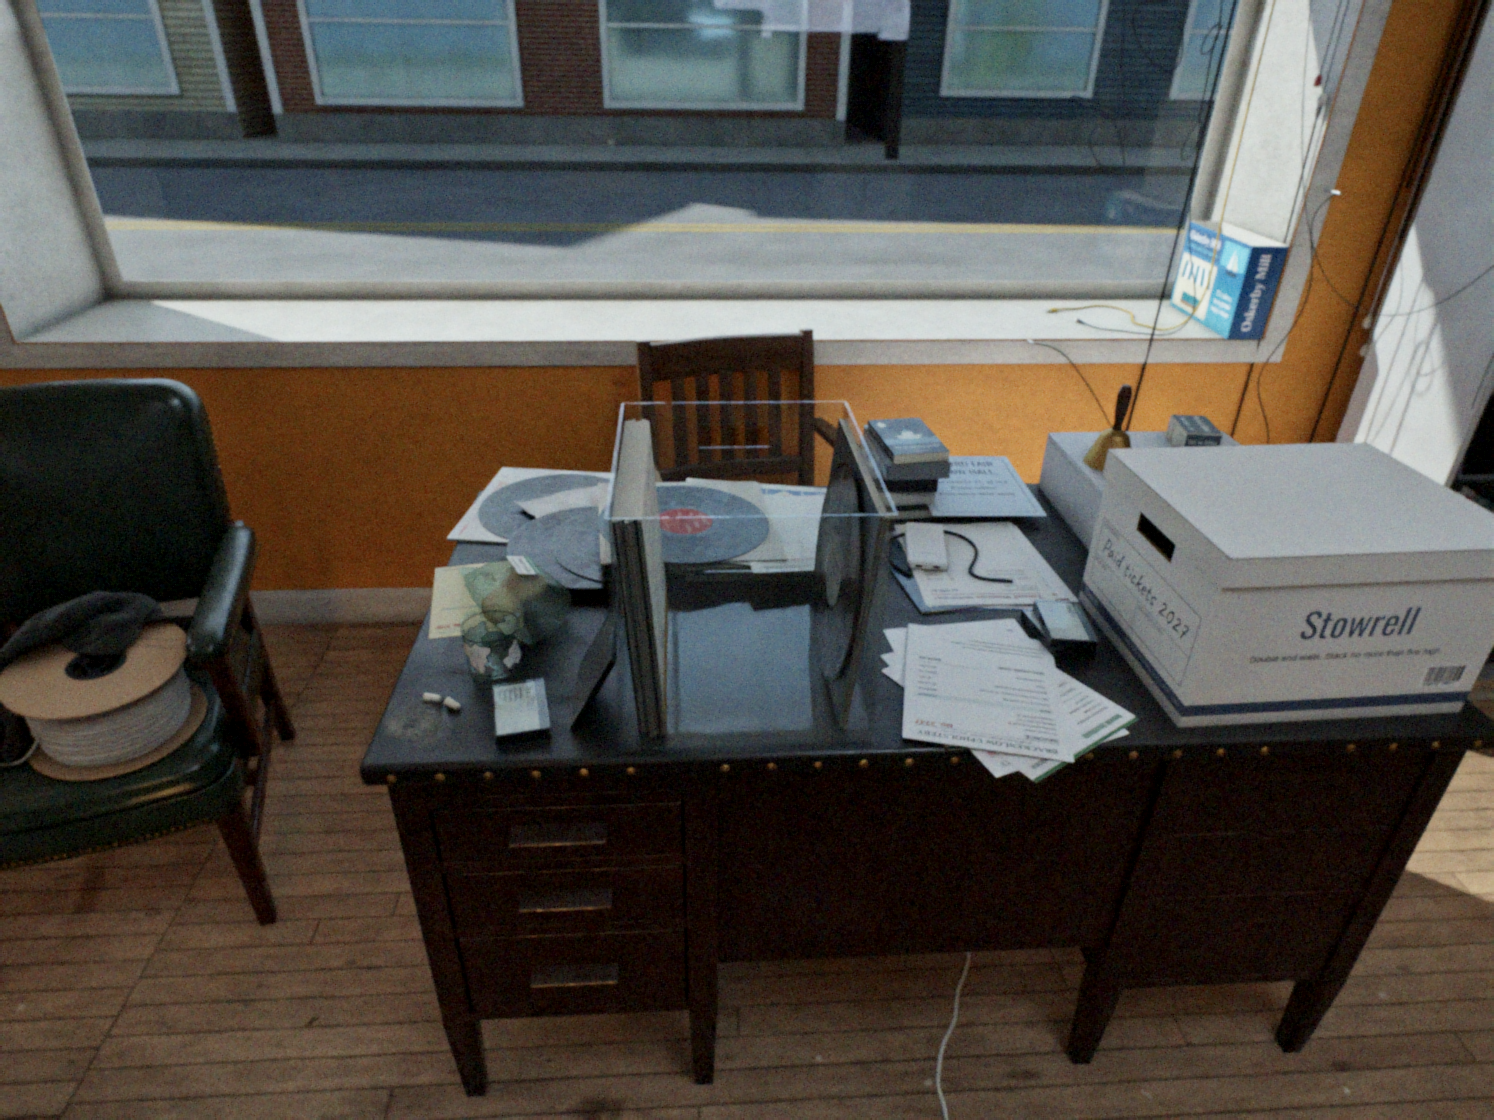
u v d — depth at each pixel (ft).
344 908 6.164
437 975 4.532
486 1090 5.122
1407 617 3.881
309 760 7.403
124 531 6.061
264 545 8.669
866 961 5.871
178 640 5.445
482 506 5.798
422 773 3.796
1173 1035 5.465
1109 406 8.508
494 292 9.068
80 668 5.277
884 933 4.646
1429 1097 5.166
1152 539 4.823
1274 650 3.899
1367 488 4.206
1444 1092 5.192
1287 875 4.590
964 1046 5.386
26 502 5.844
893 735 3.990
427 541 8.755
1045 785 4.206
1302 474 4.332
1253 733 4.037
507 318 8.453
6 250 7.525
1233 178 8.664
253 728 5.731
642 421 4.319
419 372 7.947
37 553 5.951
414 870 4.168
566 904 4.248
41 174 7.954
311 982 5.684
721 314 8.683
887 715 4.107
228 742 5.587
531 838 4.040
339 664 8.522
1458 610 3.889
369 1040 5.364
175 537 6.191
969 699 4.178
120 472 5.956
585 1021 5.487
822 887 4.450
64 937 5.940
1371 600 3.816
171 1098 5.060
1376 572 3.728
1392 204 7.611
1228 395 8.528
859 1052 5.345
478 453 8.348
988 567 5.228
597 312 8.679
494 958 4.516
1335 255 7.942
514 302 8.952
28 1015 5.468
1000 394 8.382
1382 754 4.216
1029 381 8.337
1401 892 6.412
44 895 6.220
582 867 4.244
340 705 8.007
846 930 4.617
